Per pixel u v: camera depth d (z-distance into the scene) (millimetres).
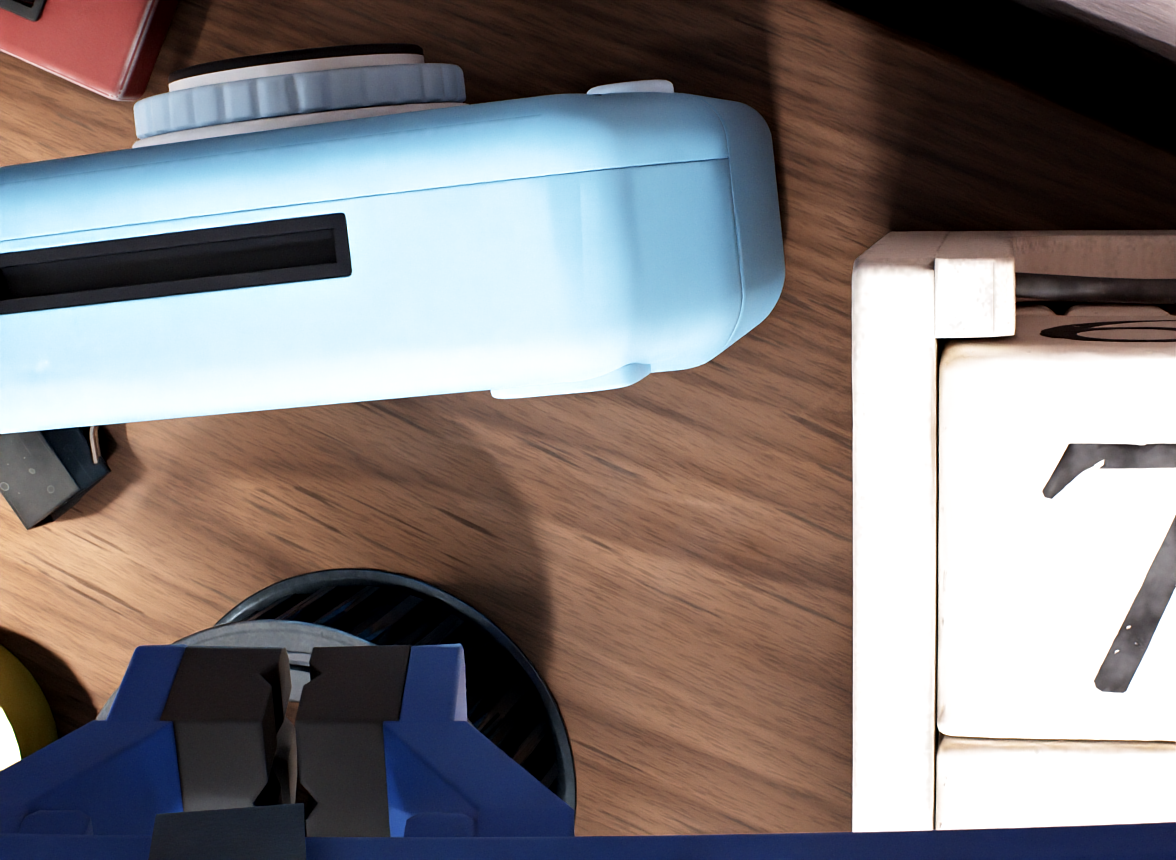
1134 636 305
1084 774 310
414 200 289
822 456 409
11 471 429
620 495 419
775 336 408
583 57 408
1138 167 389
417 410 425
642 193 295
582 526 421
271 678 192
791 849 147
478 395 422
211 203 295
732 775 422
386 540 430
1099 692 307
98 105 431
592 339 288
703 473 415
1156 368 300
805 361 407
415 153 288
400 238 290
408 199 289
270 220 294
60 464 428
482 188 287
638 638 422
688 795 424
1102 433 302
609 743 426
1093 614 306
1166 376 299
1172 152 389
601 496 420
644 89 317
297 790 442
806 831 420
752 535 414
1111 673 307
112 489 442
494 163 286
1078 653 307
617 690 424
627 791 427
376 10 416
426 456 426
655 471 417
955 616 310
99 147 432
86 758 174
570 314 287
